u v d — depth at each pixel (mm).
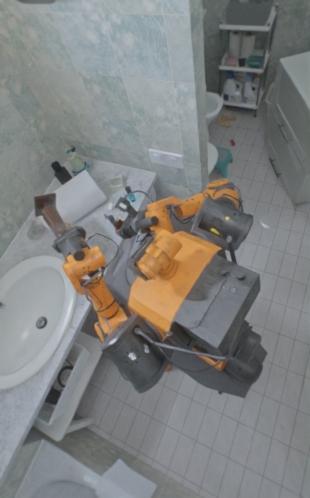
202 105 1061
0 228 1348
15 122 1257
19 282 1330
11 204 1368
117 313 943
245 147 2597
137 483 1314
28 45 1056
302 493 1467
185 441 1661
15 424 1042
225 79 2825
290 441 1576
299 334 1817
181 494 1443
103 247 1326
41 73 1162
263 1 2012
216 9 2306
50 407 1436
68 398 1417
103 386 1878
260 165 2476
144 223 947
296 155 2002
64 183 1526
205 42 2580
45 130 1427
